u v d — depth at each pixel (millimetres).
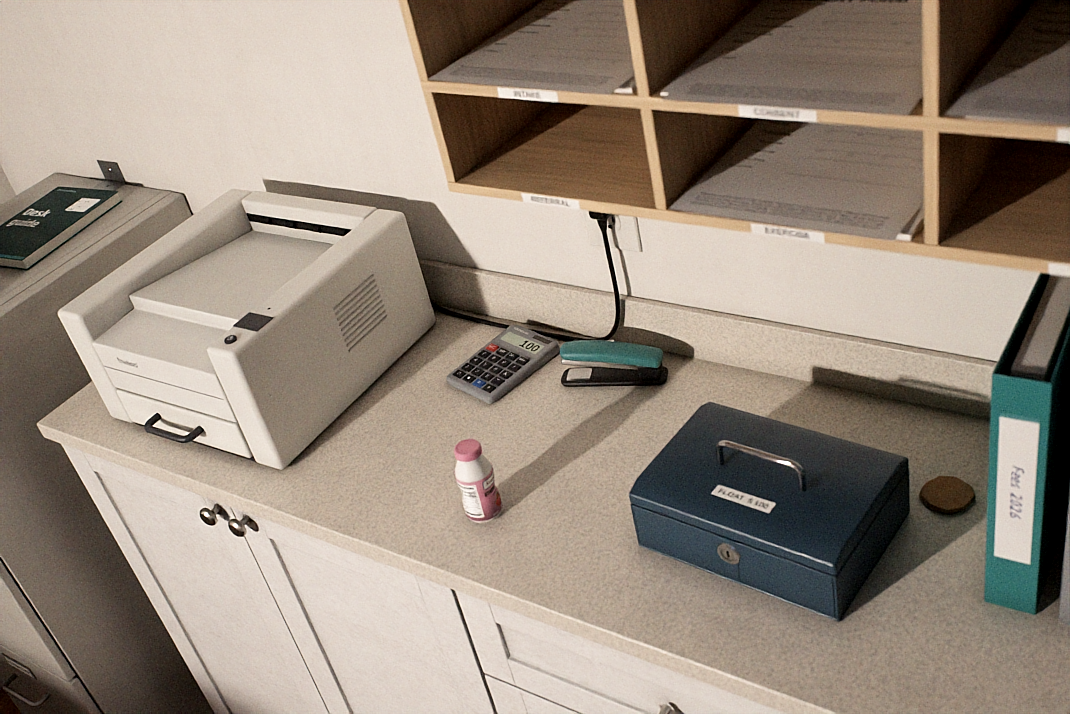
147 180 2149
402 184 1763
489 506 1419
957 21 898
